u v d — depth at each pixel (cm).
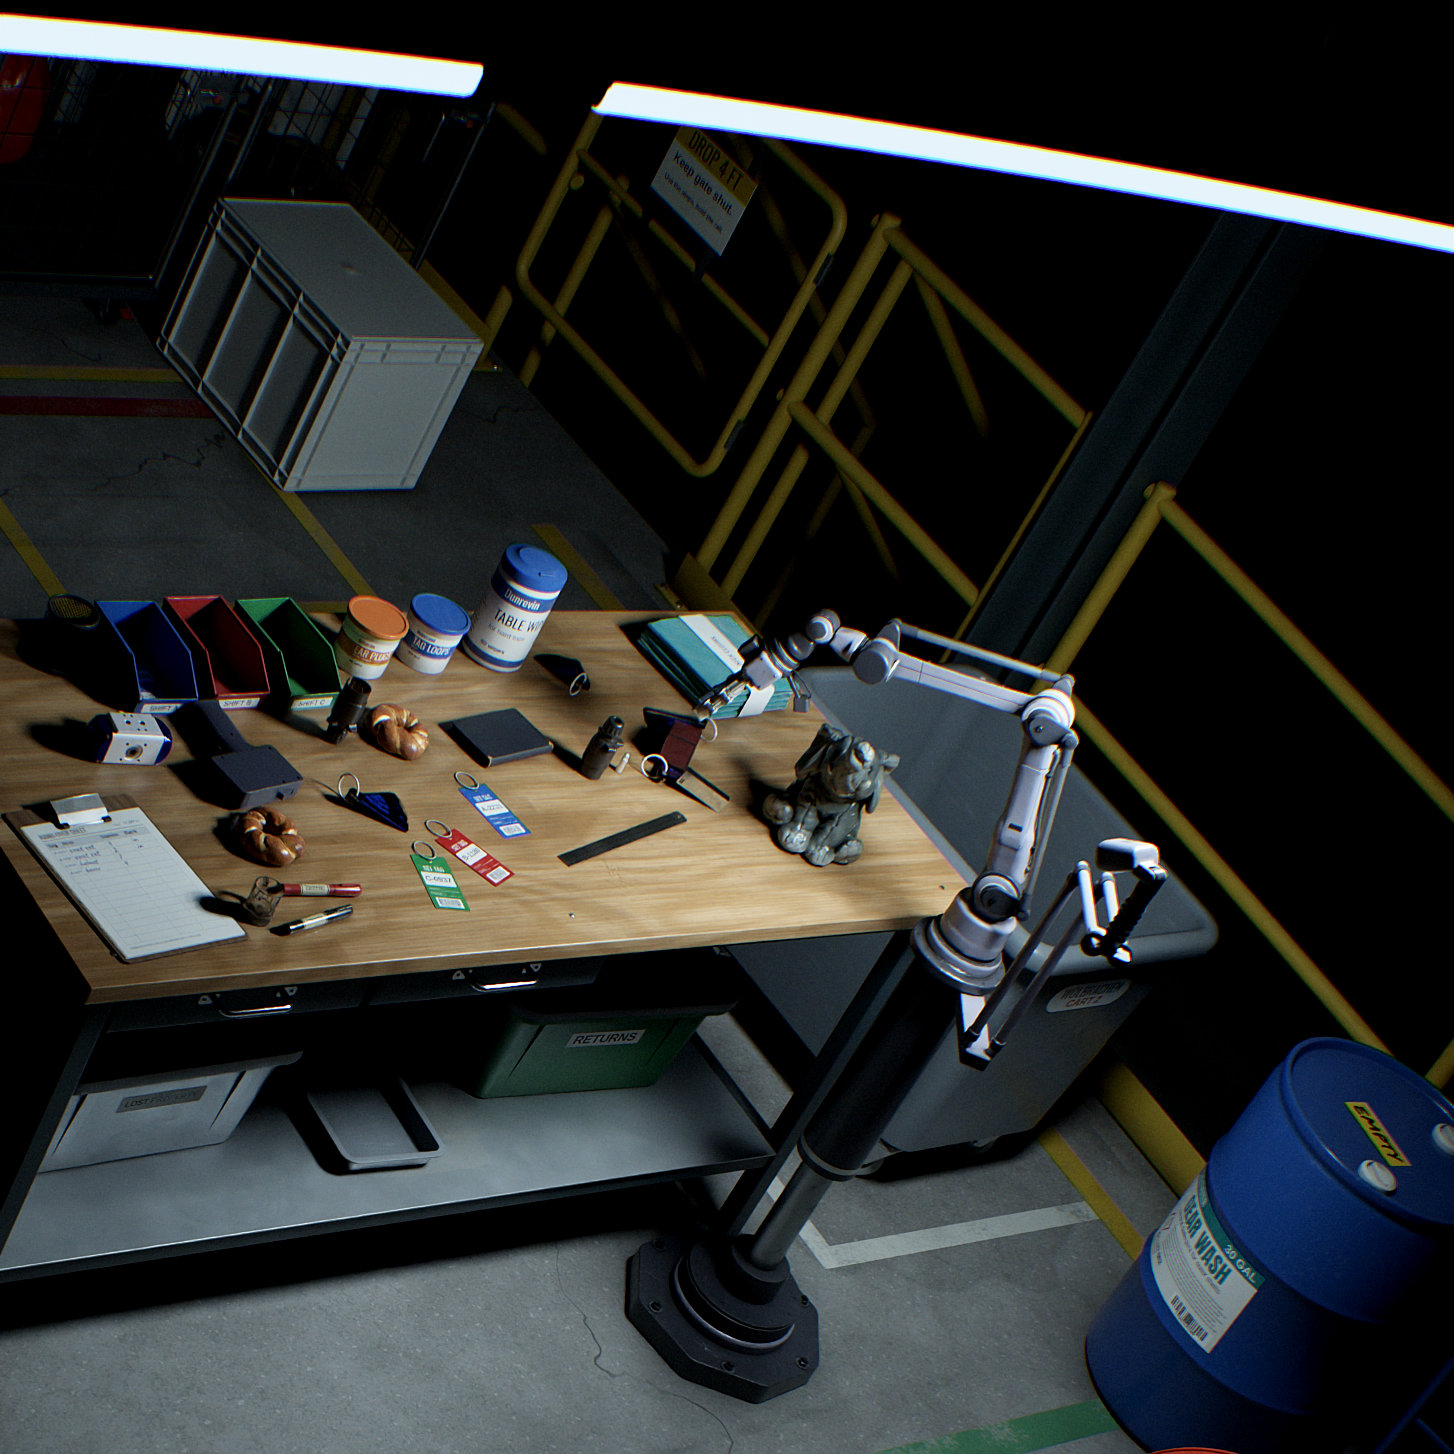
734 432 748.2
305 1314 554.0
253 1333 545.8
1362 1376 607.2
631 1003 565.2
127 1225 515.2
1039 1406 615.9
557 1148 571.3
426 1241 579.1
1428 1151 593.7
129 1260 514.6
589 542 781.1
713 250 744.4
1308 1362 596.3
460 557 751.4
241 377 745.4
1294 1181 580.5
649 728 556.7
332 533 736.5
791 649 520.5
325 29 123.1
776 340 733.0
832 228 714.2
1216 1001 986.3
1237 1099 951.4
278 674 515.1
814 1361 590.8
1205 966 998.5
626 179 794.0
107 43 118.8
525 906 504.8
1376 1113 595.2
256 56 123.0
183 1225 520.3
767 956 646.0
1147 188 156.4
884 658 514.9
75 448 719.9
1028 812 518.6
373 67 126.4
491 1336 568.6
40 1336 526.0
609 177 769.0
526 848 516.1
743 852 540.8
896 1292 622.6
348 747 516.3
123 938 459.9
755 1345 583.5
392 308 732.8
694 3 131.6
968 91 144.0
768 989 647.7
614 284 1179.5
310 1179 540.0
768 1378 582.4
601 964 519.8
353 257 744.3
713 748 560.6
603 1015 562.0
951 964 533.1
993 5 144.6
